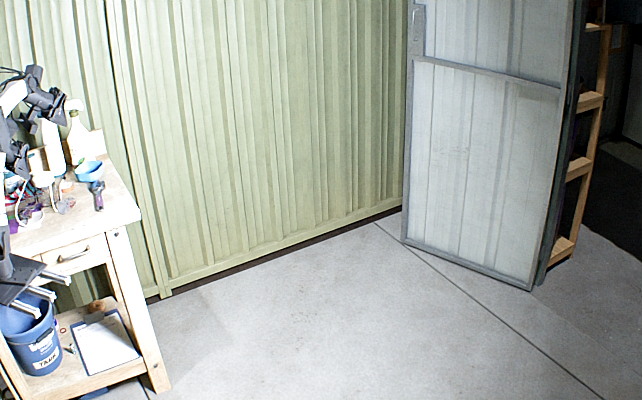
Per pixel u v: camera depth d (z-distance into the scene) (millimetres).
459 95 2439
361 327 2475
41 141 2044
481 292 2644
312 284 2743
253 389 2175
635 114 3899
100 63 2055
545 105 2197
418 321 2494
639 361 2143
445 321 2485
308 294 2679
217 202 2641
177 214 2549
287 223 2925
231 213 2711
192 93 2339
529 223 2485
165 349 2364
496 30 2189
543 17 2030
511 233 2570
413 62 2501
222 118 2469
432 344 2366
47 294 1318
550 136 2242
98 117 2123
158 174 2389
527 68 2177
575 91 2139
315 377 2229
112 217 1673
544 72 2136
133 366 2031
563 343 2308
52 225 1639
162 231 2515
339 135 2832
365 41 2695
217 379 2219
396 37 2783
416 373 2227
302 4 2401
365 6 2603
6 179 1775
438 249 2886
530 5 2042
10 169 1575
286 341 2411
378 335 2428
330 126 2809
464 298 2613
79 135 1886
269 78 2481
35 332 1790
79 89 2050
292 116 2664
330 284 2739
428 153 2697
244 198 2716
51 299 1319
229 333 2456
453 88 2444
